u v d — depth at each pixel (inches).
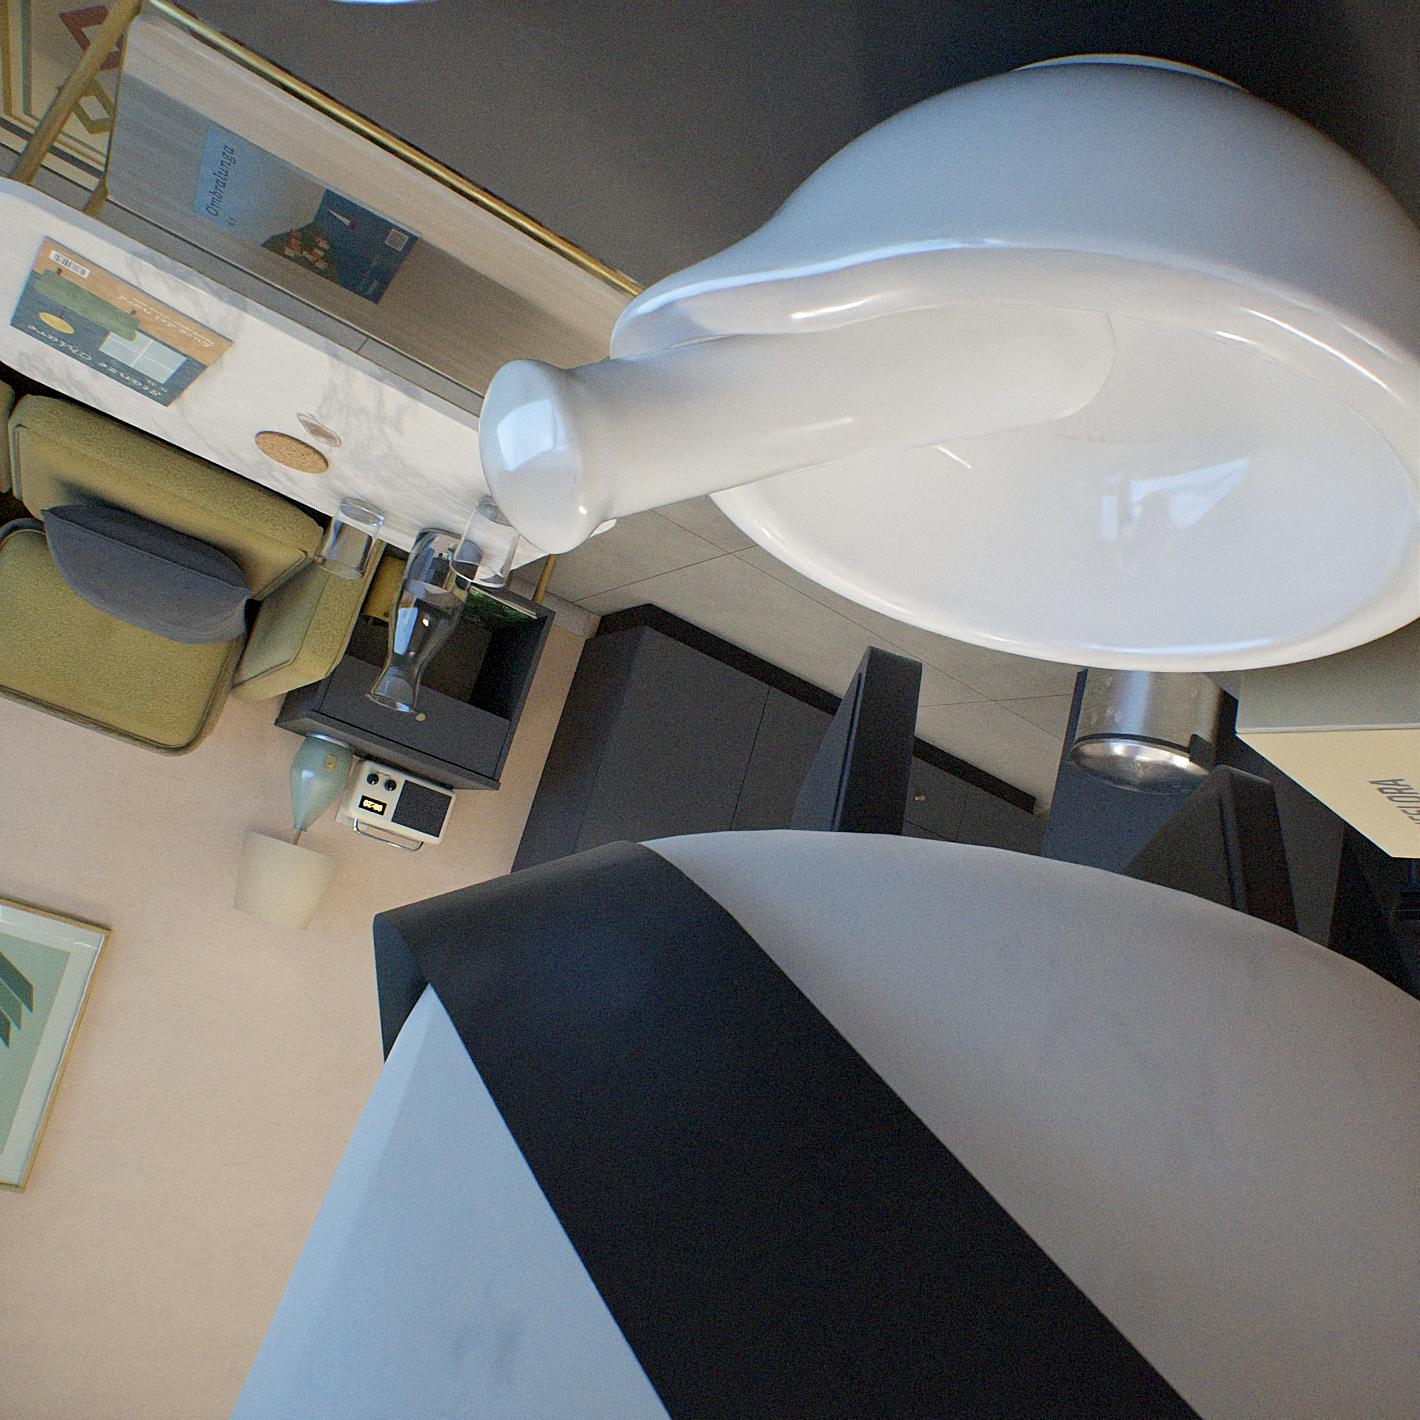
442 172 46.03
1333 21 4.15
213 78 41.74
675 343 4.56
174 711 85.81
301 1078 99.81
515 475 4.06
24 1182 84.48
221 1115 95.28
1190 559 6.31
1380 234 3.56
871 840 2.06
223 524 70.30
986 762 134.45
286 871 91.12
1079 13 4.50
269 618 86.61
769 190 6.28
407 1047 2.06
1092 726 71.26
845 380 4.64
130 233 66.27
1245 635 5.89
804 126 5.69
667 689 109.71
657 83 5.65
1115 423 6.43
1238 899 2.76
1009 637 6.76
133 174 49.91
